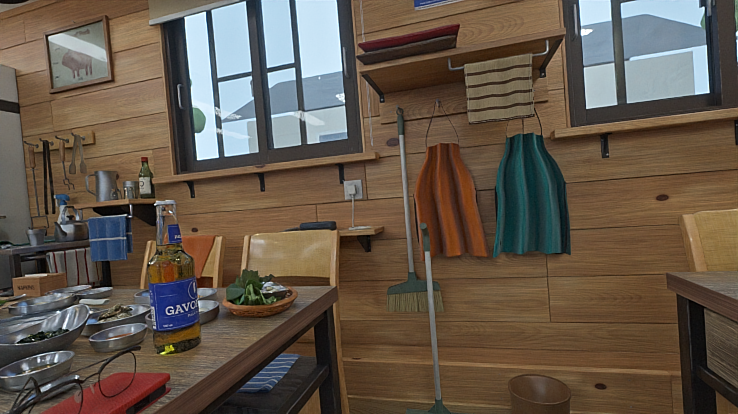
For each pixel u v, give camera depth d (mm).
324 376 900
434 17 1479
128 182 1824
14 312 901
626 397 1323
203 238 1637
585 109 1406
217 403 531
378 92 1505
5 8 2134
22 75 2120
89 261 1827
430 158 1453
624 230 1331
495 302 1464
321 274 1372
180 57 1895
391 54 1204
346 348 1646
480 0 1429
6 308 1015
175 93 1880
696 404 787
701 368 764
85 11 1968
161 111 1863
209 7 1727
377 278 1592
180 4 1780
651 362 1326
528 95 1135
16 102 2119
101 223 1733
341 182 1612
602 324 1364
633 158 1314
